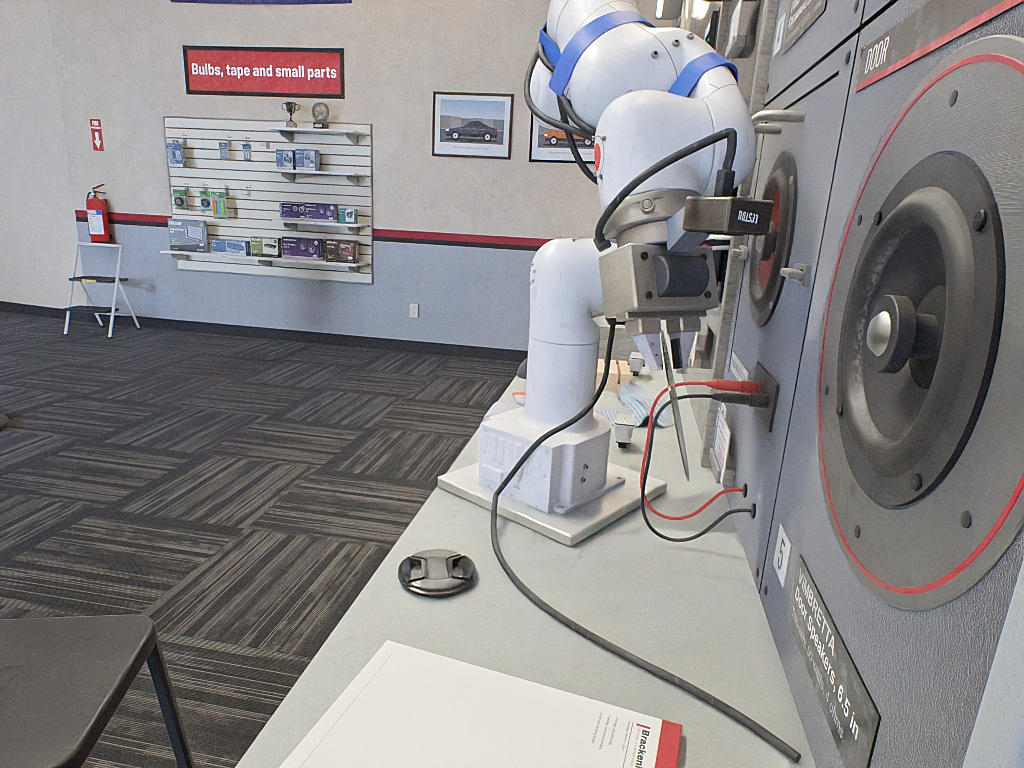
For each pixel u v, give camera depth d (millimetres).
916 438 277
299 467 3045
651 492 762
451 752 391
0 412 3564
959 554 247
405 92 4962
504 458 720
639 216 480
